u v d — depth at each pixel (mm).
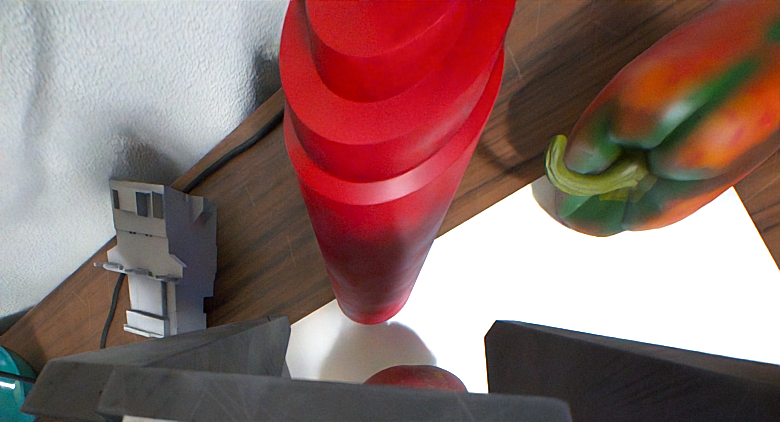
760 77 108
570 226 177
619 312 182
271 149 235
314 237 232
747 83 109
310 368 242
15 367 280
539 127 186
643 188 144
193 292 235
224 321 261
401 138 64
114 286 292
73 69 184
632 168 141
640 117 124
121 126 222
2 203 235
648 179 141
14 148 207
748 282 165
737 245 165
